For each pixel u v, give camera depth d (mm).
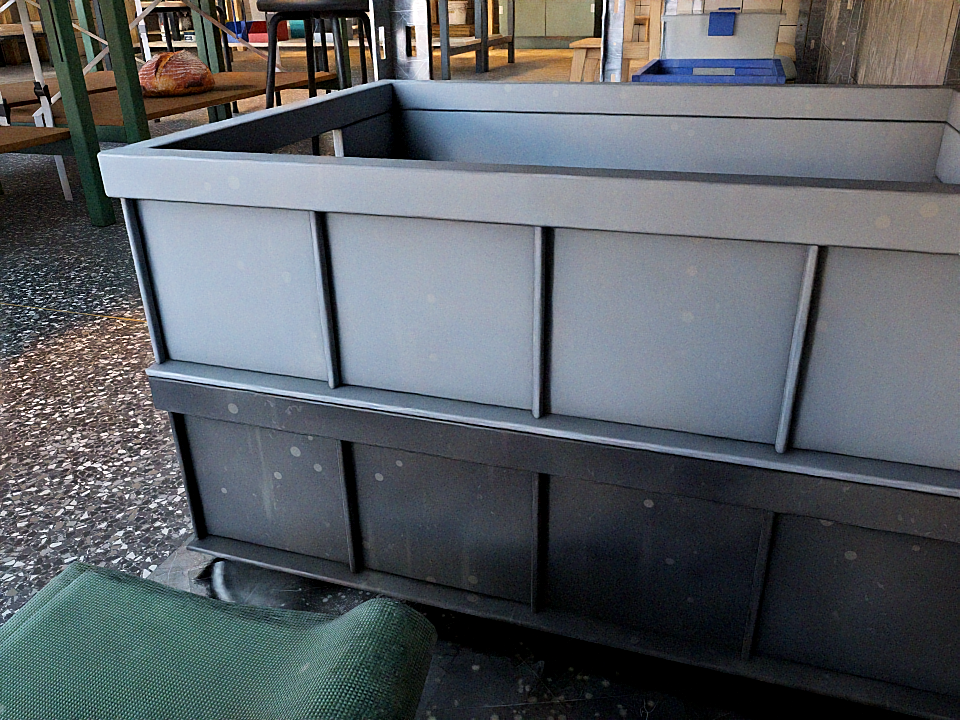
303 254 346
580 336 319
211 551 434
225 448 413
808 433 305
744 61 1896
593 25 6350
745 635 348
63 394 1055
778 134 513
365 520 401
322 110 494
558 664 373
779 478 304
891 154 497
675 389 315
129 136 1894
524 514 367
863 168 505
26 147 1642
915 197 248
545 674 368
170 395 393
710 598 352
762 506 311
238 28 5178
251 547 435
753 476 307
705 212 271
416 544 397
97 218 1812
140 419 987
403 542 399
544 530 367
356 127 539
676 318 303
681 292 298
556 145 563
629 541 354
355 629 270
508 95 560
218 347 385
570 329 319
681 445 314
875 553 317
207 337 384
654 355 312
